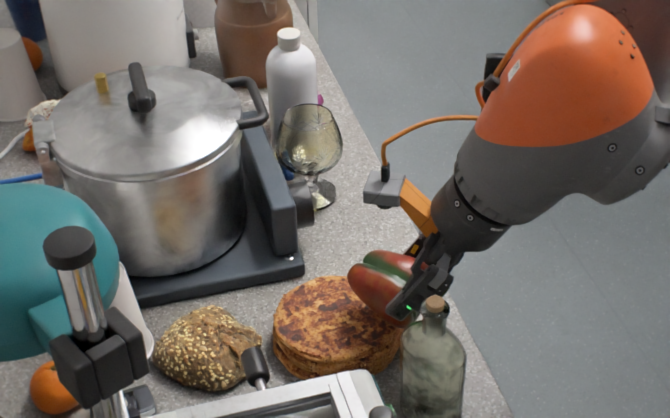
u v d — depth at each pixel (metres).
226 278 1.256
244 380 1.159
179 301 1.257
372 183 1.051
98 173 1.154
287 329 1.164
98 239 0.845
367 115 3.127
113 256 0.862
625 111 0.879
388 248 1.318
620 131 0.883
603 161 0.896
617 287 2.544
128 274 1.255
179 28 1.555
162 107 1.218
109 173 1.151
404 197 1.042
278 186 1.265
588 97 0.870
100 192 1.181
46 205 0.851
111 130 1.190
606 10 1.002
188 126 1.195
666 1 0.956
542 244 2.670
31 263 0.802
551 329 2.444
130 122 1.199
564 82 0.870
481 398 1.130
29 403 1.143
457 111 3.130
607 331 2.435
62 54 1.527
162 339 1.169
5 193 0.865
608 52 0.870
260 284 1.275
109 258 0.853
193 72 1.296
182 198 1.191
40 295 0.797
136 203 1.181
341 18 3.570
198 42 1.713
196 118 1.206
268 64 1.348
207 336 1.151
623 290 2.535
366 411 0.996
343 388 0.973
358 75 3.295
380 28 3.511
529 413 2.259
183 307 1.249
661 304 2.496
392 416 0.911
